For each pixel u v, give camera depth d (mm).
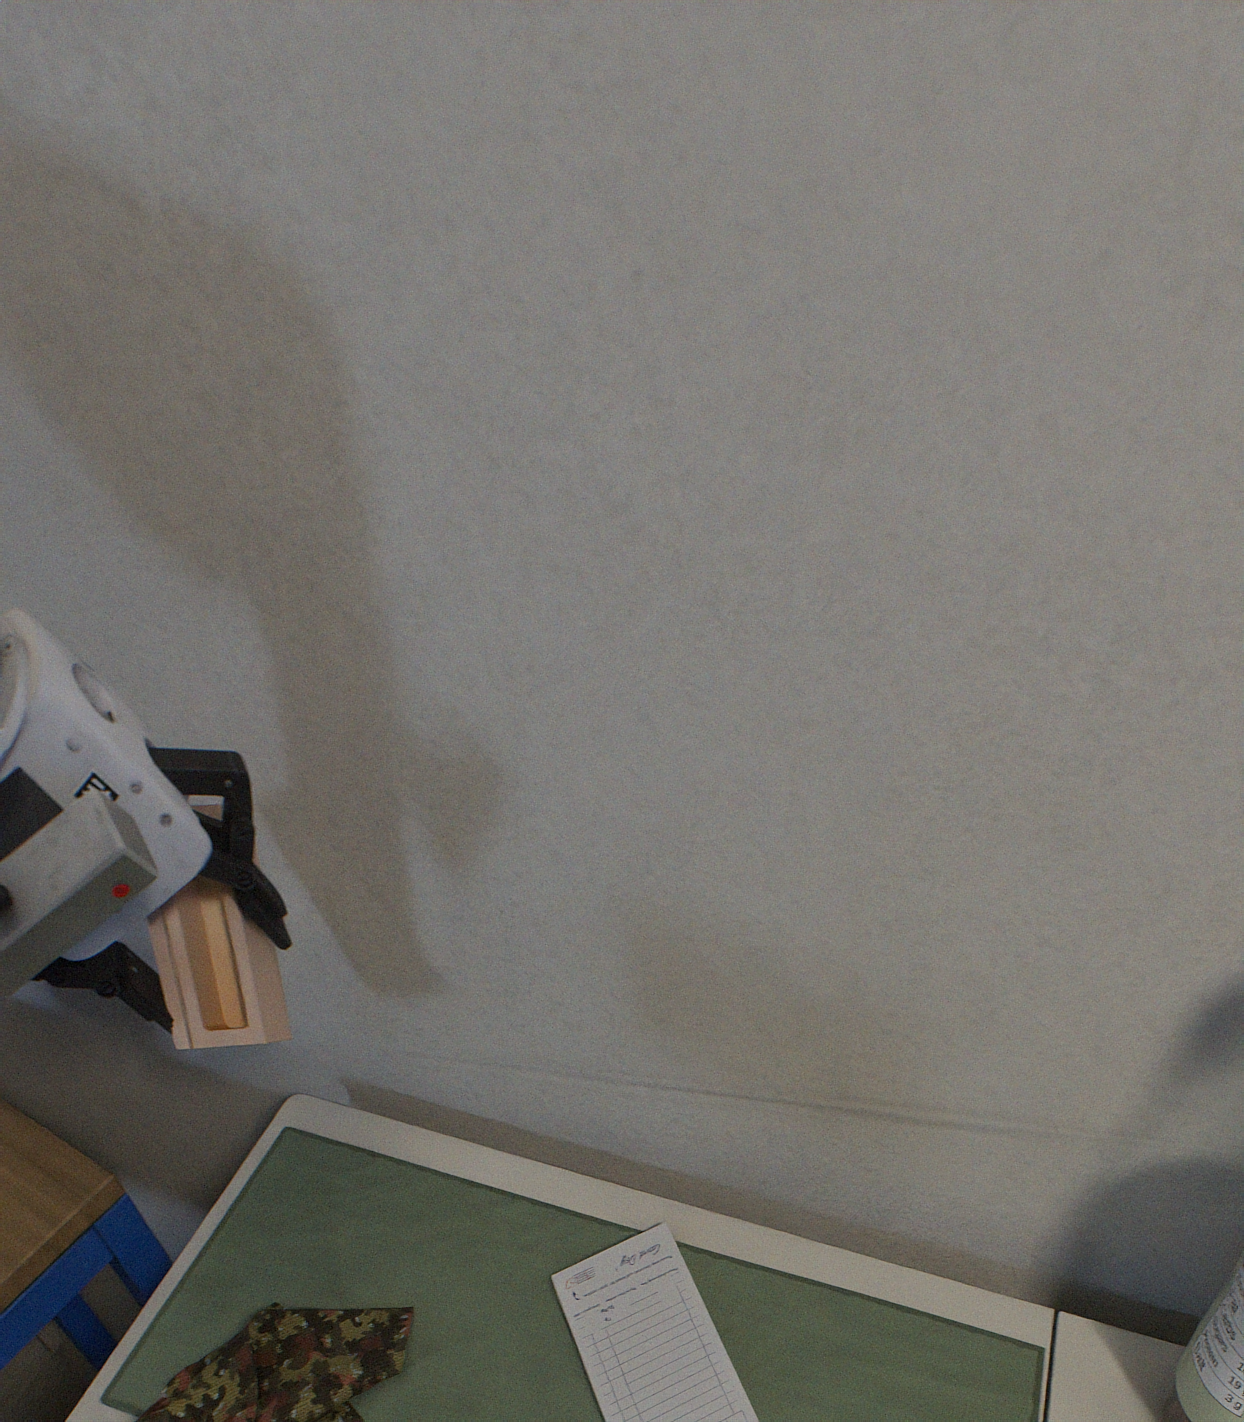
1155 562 365
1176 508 352
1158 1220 580
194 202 383
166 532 480
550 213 351
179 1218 973
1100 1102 536
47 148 386
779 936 528
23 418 464
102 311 420
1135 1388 580
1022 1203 605
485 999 630
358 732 523
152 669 537
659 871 523
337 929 629
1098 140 299
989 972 503
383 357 399
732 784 477
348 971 652
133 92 365
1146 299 319
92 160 384
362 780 544
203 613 504
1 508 499
